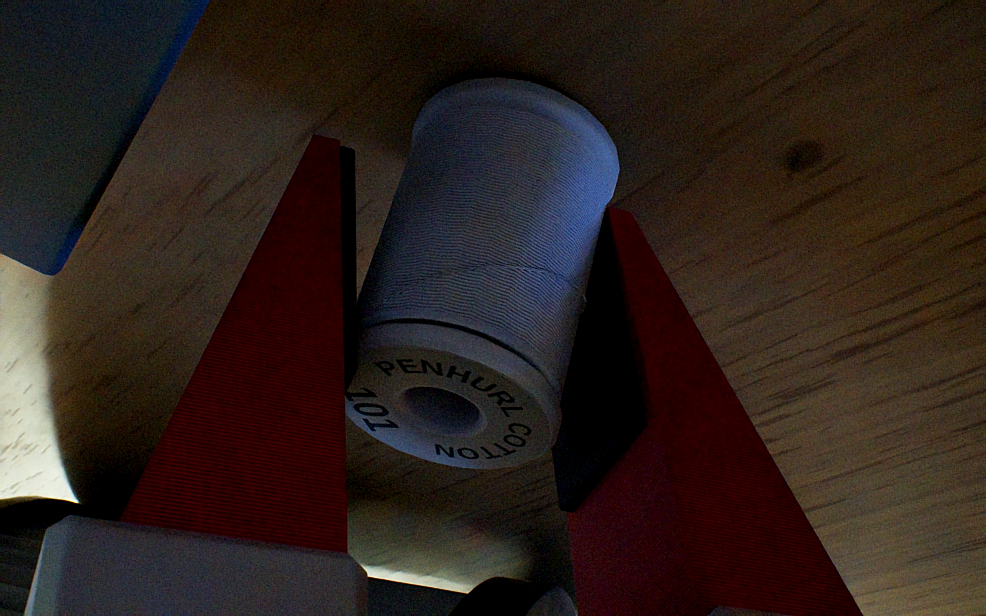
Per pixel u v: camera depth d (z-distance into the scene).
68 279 0.211
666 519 0.124
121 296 0.211
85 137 0.126
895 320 0.166
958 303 0.160
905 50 0.130
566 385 0.148
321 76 0.155
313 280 0.125
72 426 0.261
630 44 0.138
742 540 0.123
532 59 0.144
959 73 0.130
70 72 0.118
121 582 0.092
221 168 0.175
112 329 0.222
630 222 0.151
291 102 0.160
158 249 0.196
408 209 0.139
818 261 0.160
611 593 0.132
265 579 0.096
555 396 0.131
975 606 0.228
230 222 0.185
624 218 0.151
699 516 0.123
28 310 0.224
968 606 0.229
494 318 0.128
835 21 0.129
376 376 0.132
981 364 0.169
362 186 0.171
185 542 0.096
